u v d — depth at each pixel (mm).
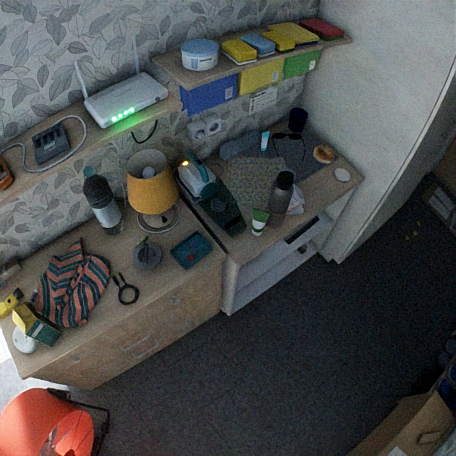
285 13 953
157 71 876
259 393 1579
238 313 1823
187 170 1183
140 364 1648
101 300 1008
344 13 926
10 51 521
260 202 1244
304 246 1897
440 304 1819
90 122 730
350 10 893
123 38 716
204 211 1219
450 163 2244
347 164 1366
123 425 1445
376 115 1112
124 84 758
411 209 2230
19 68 578
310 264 1987
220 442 1423
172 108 758
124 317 982
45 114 738
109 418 1434
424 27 680
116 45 721
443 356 1571
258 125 1407
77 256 1046
